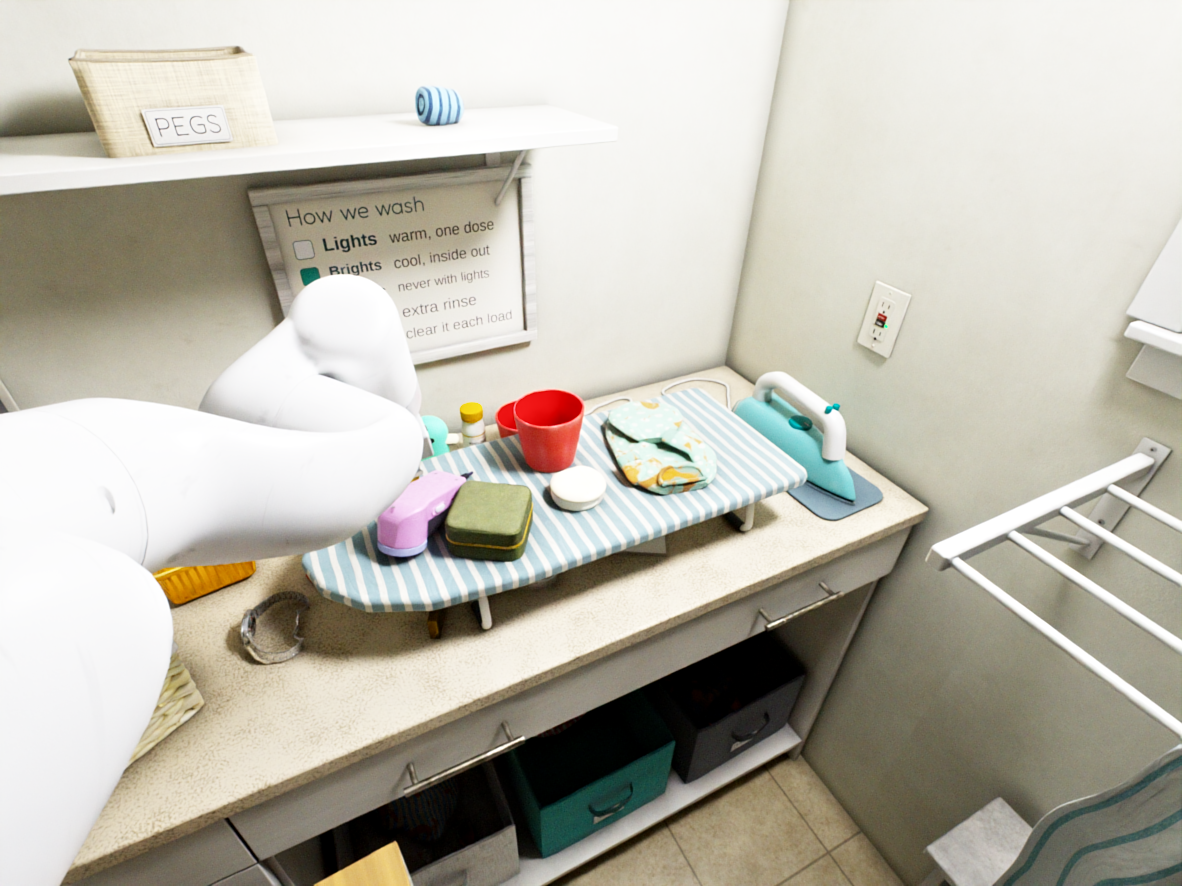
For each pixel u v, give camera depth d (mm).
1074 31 722
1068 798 983
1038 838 610
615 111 1027
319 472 321
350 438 339
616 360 1323
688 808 1519
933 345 985
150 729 701
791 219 1178
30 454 220
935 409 1012
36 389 877
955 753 1164
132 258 843
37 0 677
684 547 980
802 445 1089
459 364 1159
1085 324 790
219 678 786
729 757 1501
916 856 1334
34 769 150
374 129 784
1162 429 747
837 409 1037
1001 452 932
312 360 415
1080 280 783
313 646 825
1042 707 982
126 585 177
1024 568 948
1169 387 721
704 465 936
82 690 161
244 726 735
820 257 1140
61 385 888
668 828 1483
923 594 1133
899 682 1244
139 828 645
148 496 253
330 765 711
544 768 1484
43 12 683
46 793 154
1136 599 821
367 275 985
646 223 1171
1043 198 795
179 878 711
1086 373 804
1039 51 758
